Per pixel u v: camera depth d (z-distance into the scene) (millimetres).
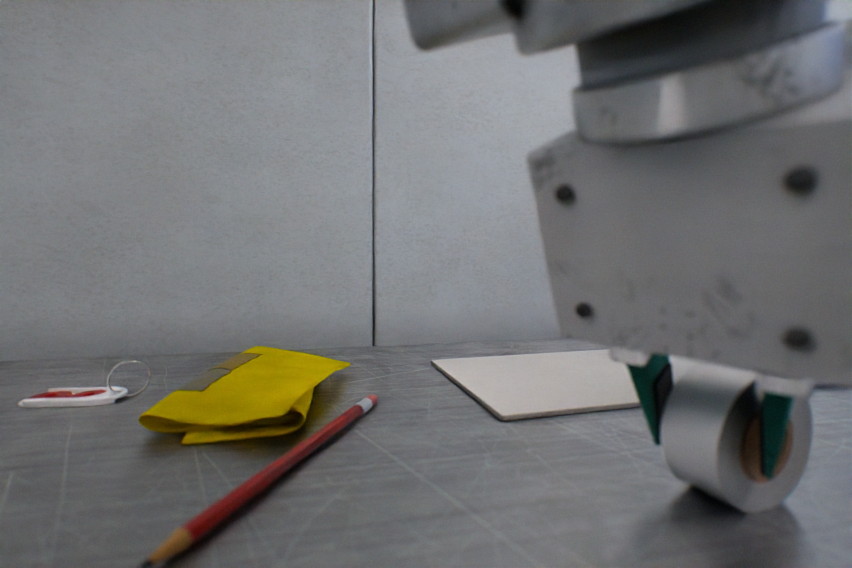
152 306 482
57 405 302
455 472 216
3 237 449
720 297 137
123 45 463
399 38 524
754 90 113
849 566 153
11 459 227
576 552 159
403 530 171
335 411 298
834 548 162
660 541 165
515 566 152
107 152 465
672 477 213
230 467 220
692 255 138
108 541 163
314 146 510
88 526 172
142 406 305
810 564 154
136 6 464
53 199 457
